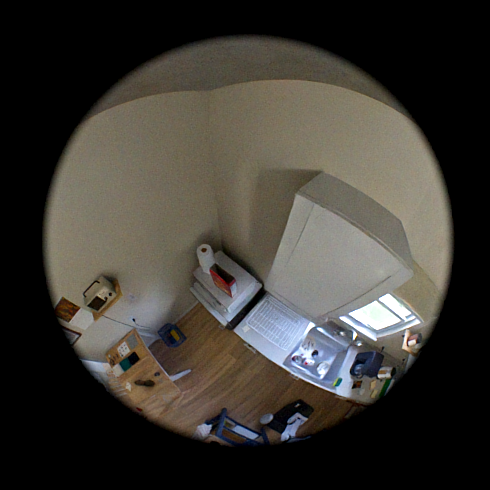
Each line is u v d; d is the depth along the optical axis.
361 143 0.303
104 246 0.542
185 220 1.041
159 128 0.481
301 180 0.587
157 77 0.155
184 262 1.288
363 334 0.783
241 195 0.936
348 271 0.346
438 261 0.184
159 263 1.019
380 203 0.373
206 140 0.765
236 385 1.184
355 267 0.320
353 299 0.379
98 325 0.570
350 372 0.646
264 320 1.107
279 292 0.730
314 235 0.373
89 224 0.407
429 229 0.211
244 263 1.557
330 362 0.893
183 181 0.833
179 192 0.857
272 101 0.400
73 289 0.350
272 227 0.918
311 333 1.132
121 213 0.574
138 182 0.578
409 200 0.259
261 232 1.029
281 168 0.618
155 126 0.456
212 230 1.394
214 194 1.142
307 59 0.104
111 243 0.583
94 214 0.419
